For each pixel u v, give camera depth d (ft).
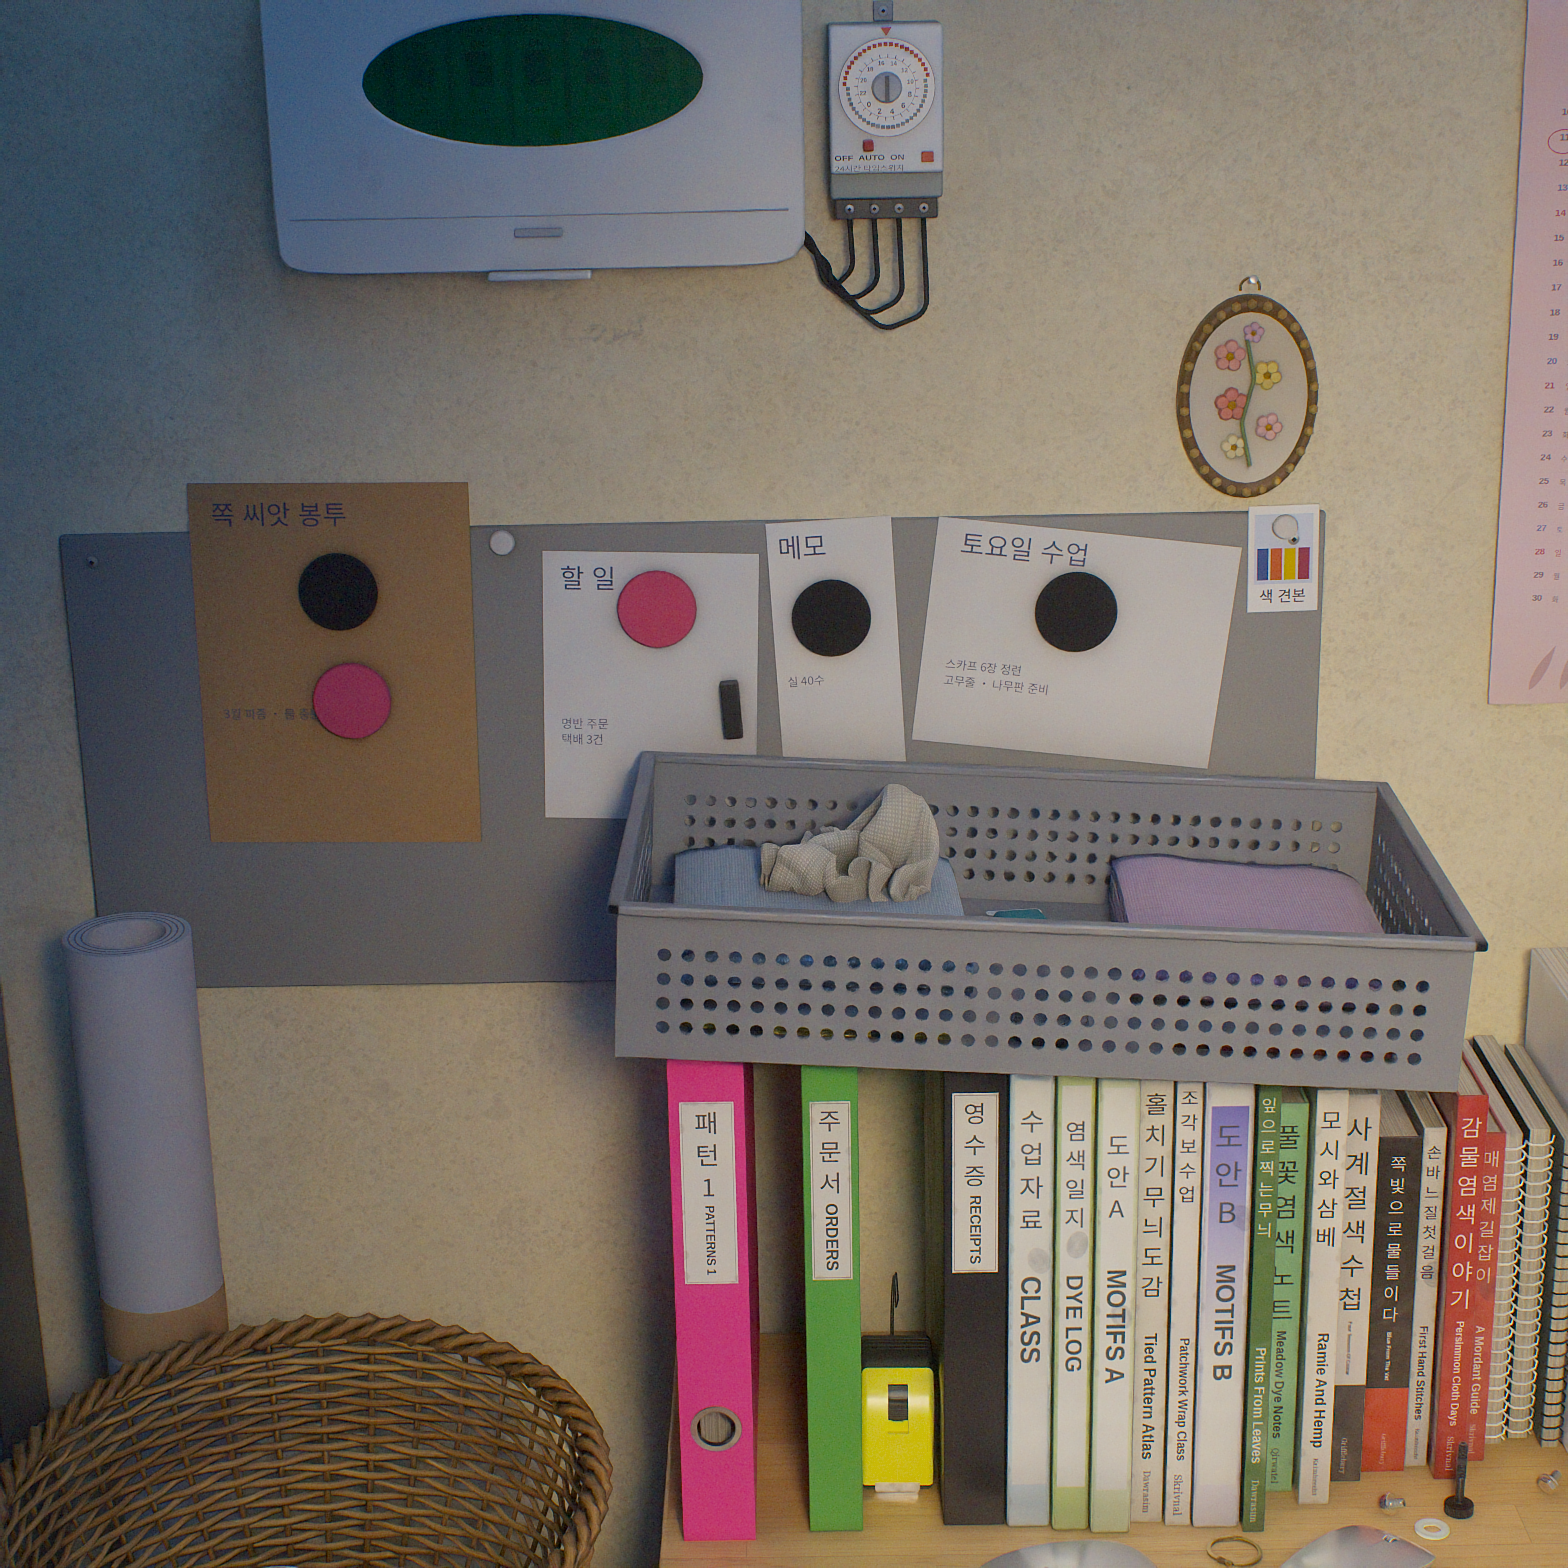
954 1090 5.093
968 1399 5.290
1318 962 4.838
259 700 5.741
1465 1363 5.410
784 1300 6.191
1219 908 5.340
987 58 5.363
